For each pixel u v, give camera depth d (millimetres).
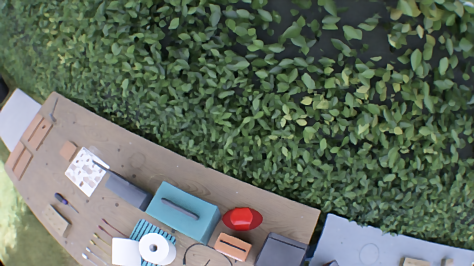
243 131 748
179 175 1097
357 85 507
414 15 286
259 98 704
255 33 473
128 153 1161
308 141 743
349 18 389
